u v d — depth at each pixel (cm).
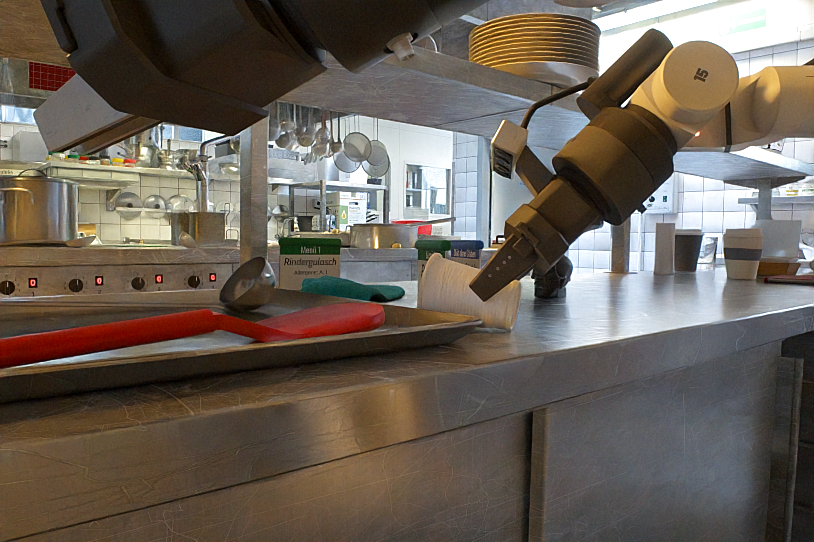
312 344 38.2
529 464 52.3
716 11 435.3
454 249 93.6
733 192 431.1
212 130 29.3
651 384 61.3
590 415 54.4
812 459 113.8
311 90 108.0
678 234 179.5
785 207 405.2
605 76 56.3
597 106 55.7
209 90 25.4
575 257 534.0
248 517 35.4
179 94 24.0
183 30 22.1
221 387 33.3
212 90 25.6
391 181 900.4
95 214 461.9
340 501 39.6
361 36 23.2
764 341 73.9
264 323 47.3
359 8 22.1
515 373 43.0
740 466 78.3
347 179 537.7
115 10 21.0
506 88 107.9
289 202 557.9
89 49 21.1
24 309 57.7
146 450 26.8
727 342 66.6
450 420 39.1
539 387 44.9
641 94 54.0
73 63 21.3
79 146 29.3
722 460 74.3
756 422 81.0
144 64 21.7
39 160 766.0
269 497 36.2
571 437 52.7
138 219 482.9
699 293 101.3
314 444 32.5
